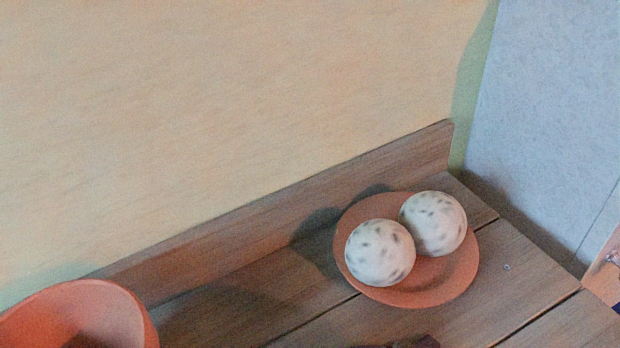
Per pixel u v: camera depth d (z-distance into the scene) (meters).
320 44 0.343
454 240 0.384
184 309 0.410
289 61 0.339
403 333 0.373
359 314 0.390
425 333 0.372
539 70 0.400
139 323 0.309
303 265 0.434
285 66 0.340
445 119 0.474
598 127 0.370
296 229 0.443
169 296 0.411
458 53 0.427
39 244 0.329
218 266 0.419
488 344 0.360
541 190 0.454
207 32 0.293
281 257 0.444
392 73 0.400
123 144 0.313
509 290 0.394
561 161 0.417
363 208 0.459
